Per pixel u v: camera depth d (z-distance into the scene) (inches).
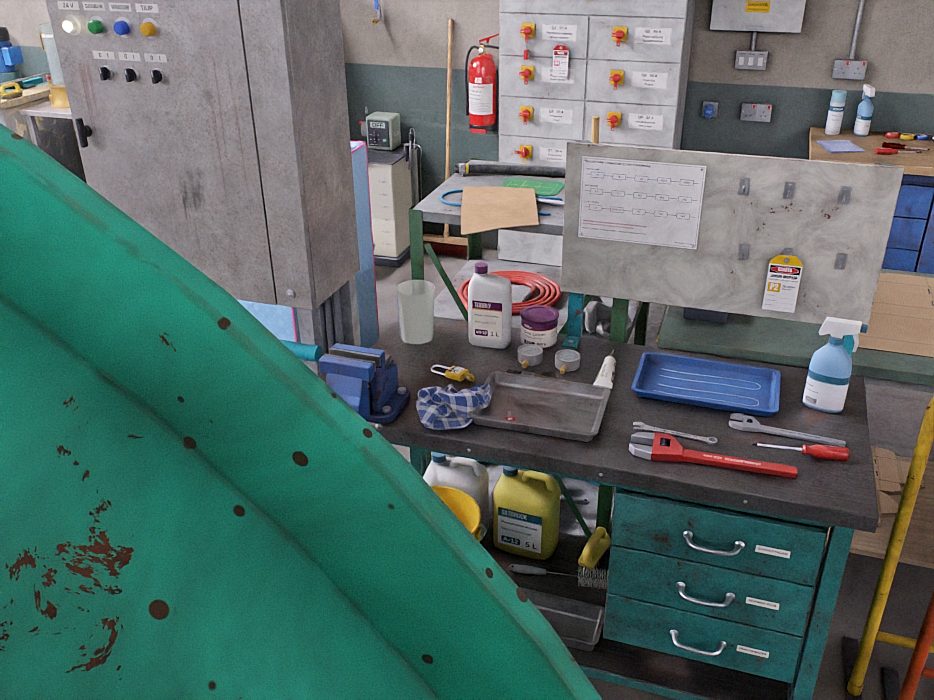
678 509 75.05
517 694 10.12
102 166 83.73
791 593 75.19
